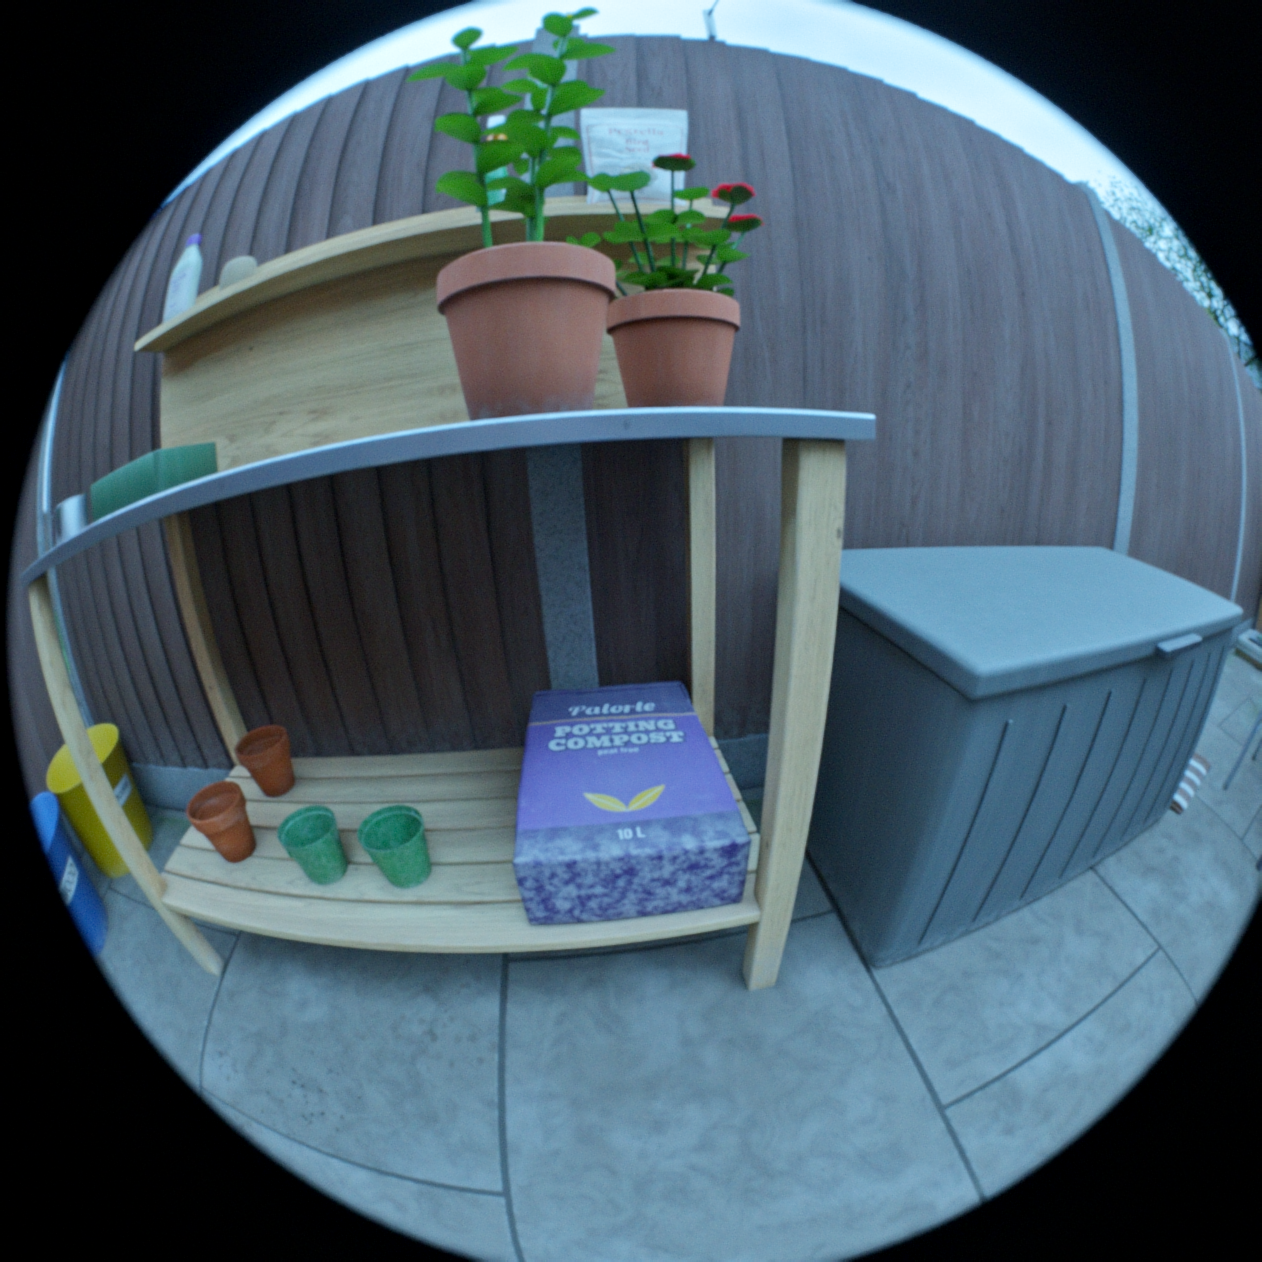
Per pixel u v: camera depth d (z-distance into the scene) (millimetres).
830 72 592
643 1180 386
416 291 677
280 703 938
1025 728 526
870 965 710
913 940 665
